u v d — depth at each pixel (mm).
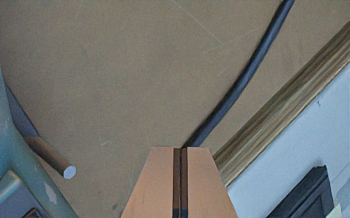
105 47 342
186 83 394
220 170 485
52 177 353
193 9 373
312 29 460
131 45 353
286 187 524
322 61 527
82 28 327
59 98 335
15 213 218
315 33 464
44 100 329
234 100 421
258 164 483
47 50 318
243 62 423
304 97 508
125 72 358
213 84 412
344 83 520
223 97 423
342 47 531
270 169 497
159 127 394
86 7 323
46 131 338
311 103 503
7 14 295
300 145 512
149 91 376
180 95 395
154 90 379
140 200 193
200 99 409
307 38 460
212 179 203
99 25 333
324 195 541
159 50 368
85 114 351
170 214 187
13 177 216
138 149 390
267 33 422
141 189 198
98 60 342
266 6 415
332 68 519
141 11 348
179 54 380
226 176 480
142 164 398
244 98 439
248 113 449
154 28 359
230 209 190
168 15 362
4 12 293
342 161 573
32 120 329
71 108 343
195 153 216
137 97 372
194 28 380
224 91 422
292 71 464
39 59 317
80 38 328
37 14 306
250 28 413
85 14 324
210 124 417
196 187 199
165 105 390
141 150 392
